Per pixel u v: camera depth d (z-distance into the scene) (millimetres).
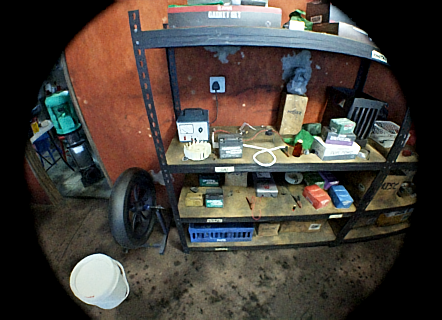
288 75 1003
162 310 995
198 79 1015
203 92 1061
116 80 996
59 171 2189
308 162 823
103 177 2066
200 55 936
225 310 1005
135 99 1073
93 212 1629
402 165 838
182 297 1065
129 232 1019
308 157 855
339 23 518
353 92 996
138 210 1211
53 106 1401
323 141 833
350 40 508
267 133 1053
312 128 1026
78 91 1016
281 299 1045
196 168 829
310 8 695
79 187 1927
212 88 990
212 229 1195
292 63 962
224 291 1099
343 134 770
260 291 1093
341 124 740
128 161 1358
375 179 894
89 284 883
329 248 1321
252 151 905
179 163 820
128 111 1118
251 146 937
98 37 839
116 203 958
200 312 994
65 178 2064
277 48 915
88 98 1049
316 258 1261
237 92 1064
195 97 1078
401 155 881
